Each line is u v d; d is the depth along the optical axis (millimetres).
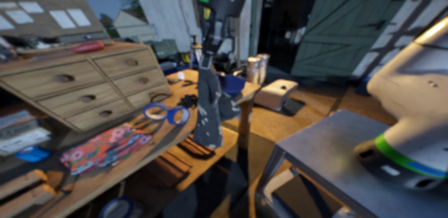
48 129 537
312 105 1931
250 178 1144
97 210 761
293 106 1935
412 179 288
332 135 437
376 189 305
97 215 742
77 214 750
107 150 453
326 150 393
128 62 524
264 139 1480
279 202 862
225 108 423
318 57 2307
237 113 442
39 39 2436
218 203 1006
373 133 436
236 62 3467
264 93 1778
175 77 999
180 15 3432
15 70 372
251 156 1316
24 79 388
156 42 3592
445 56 257
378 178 323
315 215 729
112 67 518
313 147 404
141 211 729
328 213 733
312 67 2463
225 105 415
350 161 362
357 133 439
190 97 706
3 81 365
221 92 374
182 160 942
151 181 853
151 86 667
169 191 824
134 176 913
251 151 1363
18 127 503
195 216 949
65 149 488
